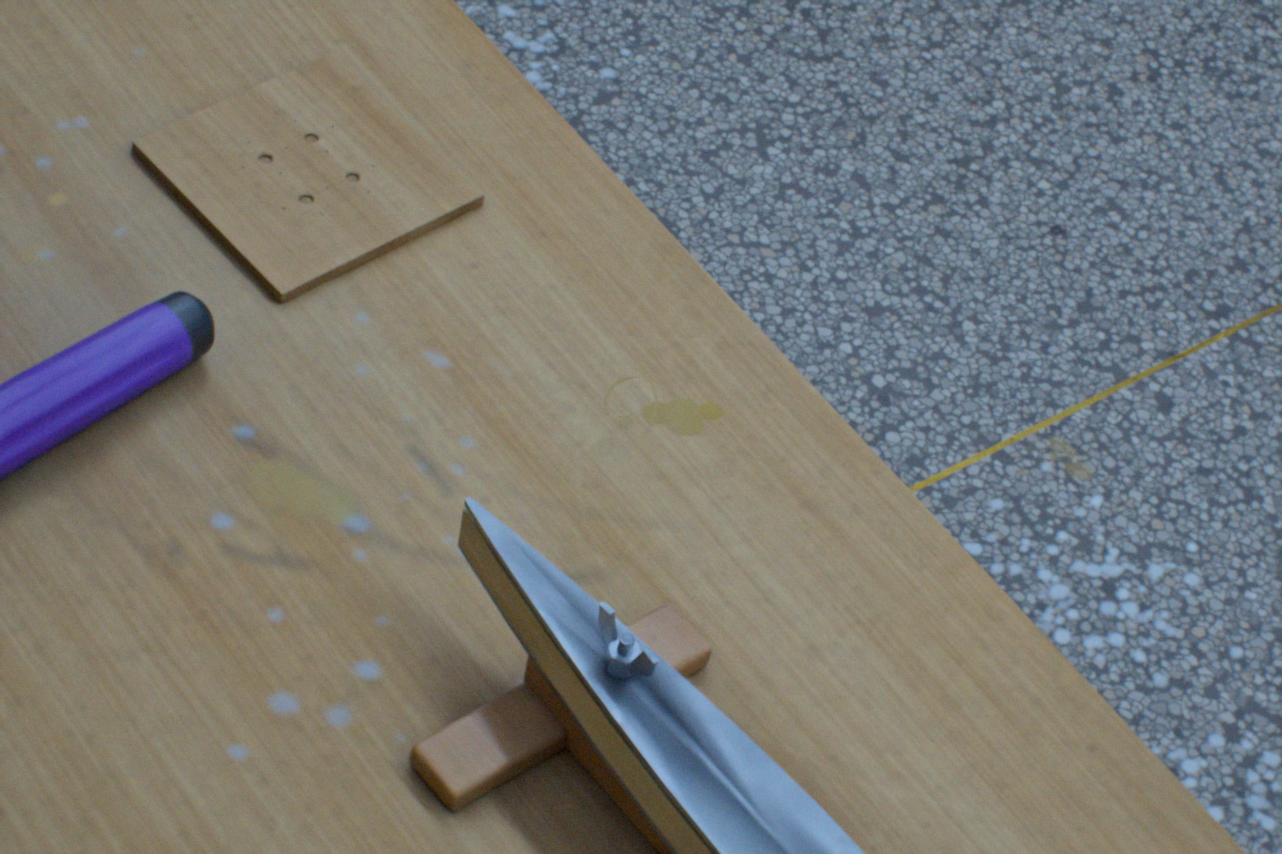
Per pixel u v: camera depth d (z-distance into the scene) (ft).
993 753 2.328
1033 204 7.221
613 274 2.622
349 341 2.519
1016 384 6.796
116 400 2.389
